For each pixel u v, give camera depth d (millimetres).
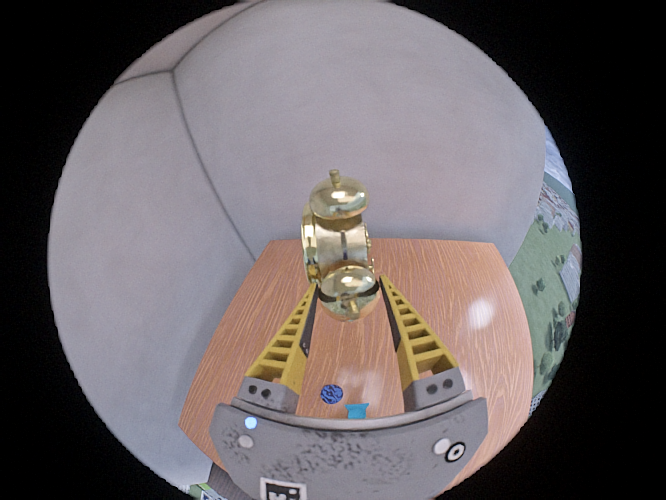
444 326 394
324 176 742
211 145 687
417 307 485
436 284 520
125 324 333
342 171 698
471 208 556
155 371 421
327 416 302
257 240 1247
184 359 663
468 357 273
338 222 124
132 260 431
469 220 608
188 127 571
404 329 62
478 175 416
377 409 284
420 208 700
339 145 603
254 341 547
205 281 940
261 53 238
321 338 508
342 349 461
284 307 641
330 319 555
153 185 498
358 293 101
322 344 491
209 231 967
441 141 412
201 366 474
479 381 187
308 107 487
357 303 103
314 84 390
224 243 1111
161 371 462
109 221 264
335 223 125
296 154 683
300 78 370
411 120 405
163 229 621
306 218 132
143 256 501
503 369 144
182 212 737
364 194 103
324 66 306
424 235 804
